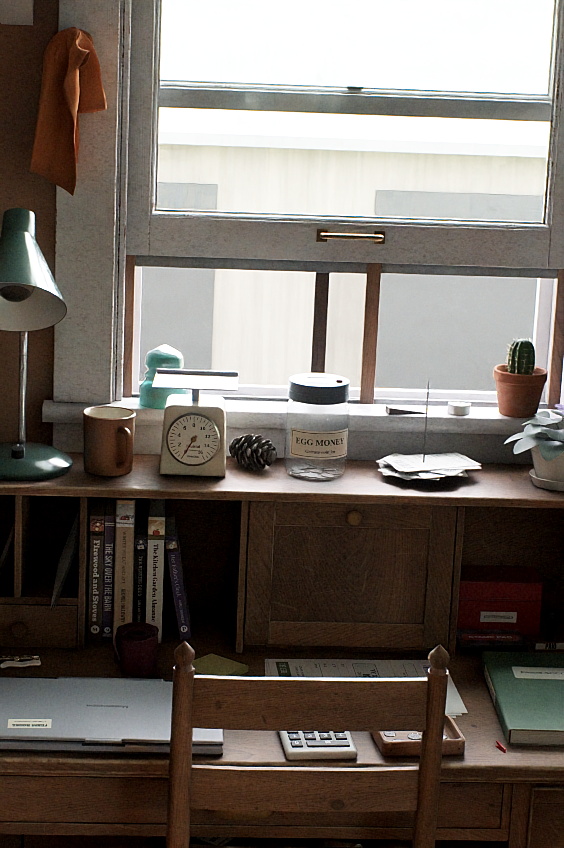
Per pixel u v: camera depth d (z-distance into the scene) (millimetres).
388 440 3219
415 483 3085
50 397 3187
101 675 2958
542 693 2895
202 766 2622
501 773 2695
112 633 3095
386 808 2646
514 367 3199
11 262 2819
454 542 3065
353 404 3248
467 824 2754
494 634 3162
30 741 2668
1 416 3190
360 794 2631
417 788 2650
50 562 3208
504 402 3204
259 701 2570
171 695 2828
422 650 3110
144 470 3092
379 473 3134
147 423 3164
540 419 3072
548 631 3138
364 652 3102
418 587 3071
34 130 3079
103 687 2847
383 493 3021
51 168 3015
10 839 3376
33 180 3099
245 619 3064
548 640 3138
